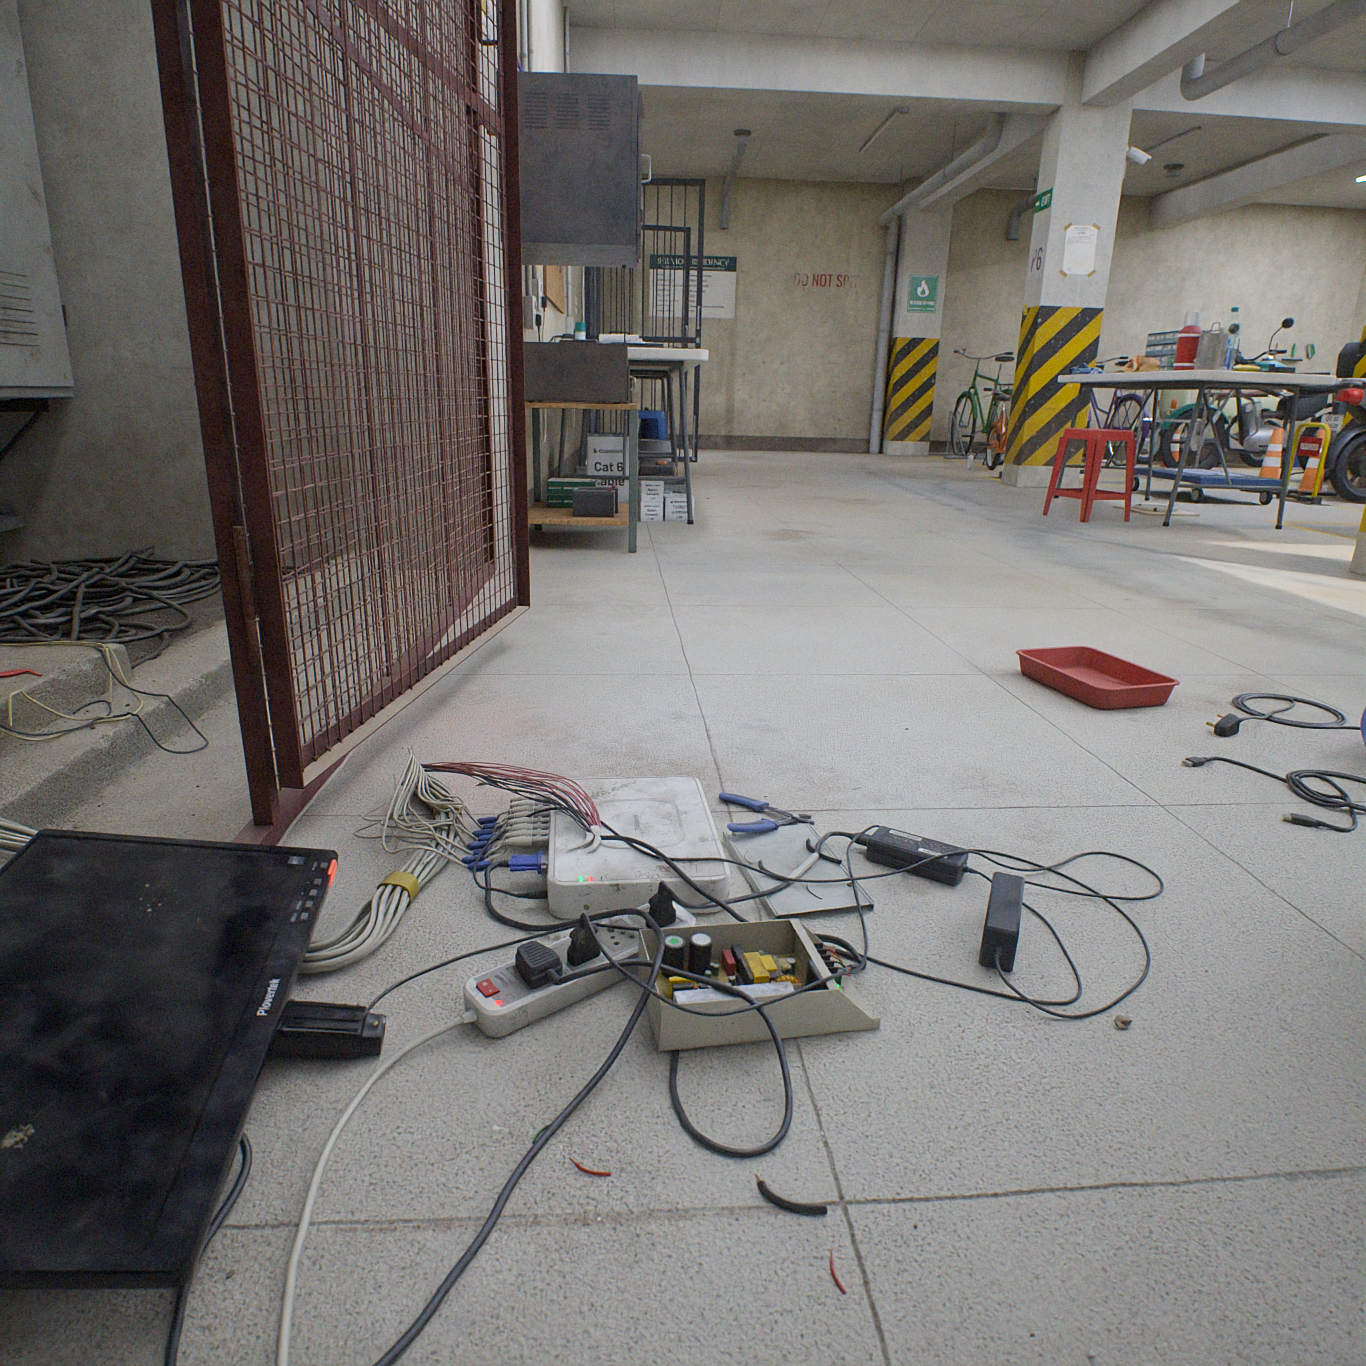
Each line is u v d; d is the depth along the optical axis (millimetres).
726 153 8021
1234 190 7776
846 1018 803
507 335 1812
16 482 2700
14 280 2313
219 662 1634
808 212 8994
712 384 9483
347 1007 772
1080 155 5576
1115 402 8407
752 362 9428
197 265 903
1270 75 5487
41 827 1121
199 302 914
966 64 5416
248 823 1106
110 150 2433
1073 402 6054
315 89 2409
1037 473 6196
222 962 777
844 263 9157
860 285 9229
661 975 860
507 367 1832
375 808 1181
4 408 2530
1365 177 7860
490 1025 782
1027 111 5665
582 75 2762
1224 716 1571
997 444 7384
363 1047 755
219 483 972
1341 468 5770
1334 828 1215
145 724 1352
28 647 1467
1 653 1430
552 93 2775
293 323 2594
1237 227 9176
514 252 1796
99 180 2455
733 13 5044
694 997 771
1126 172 8187
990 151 6159
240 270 903
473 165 1566
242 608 1016
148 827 1152
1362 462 5757
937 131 7167
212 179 878
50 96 2384
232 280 907
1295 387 4186
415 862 1026
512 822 1122
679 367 3781
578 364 3036
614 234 2910
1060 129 5538
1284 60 5380
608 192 2870
